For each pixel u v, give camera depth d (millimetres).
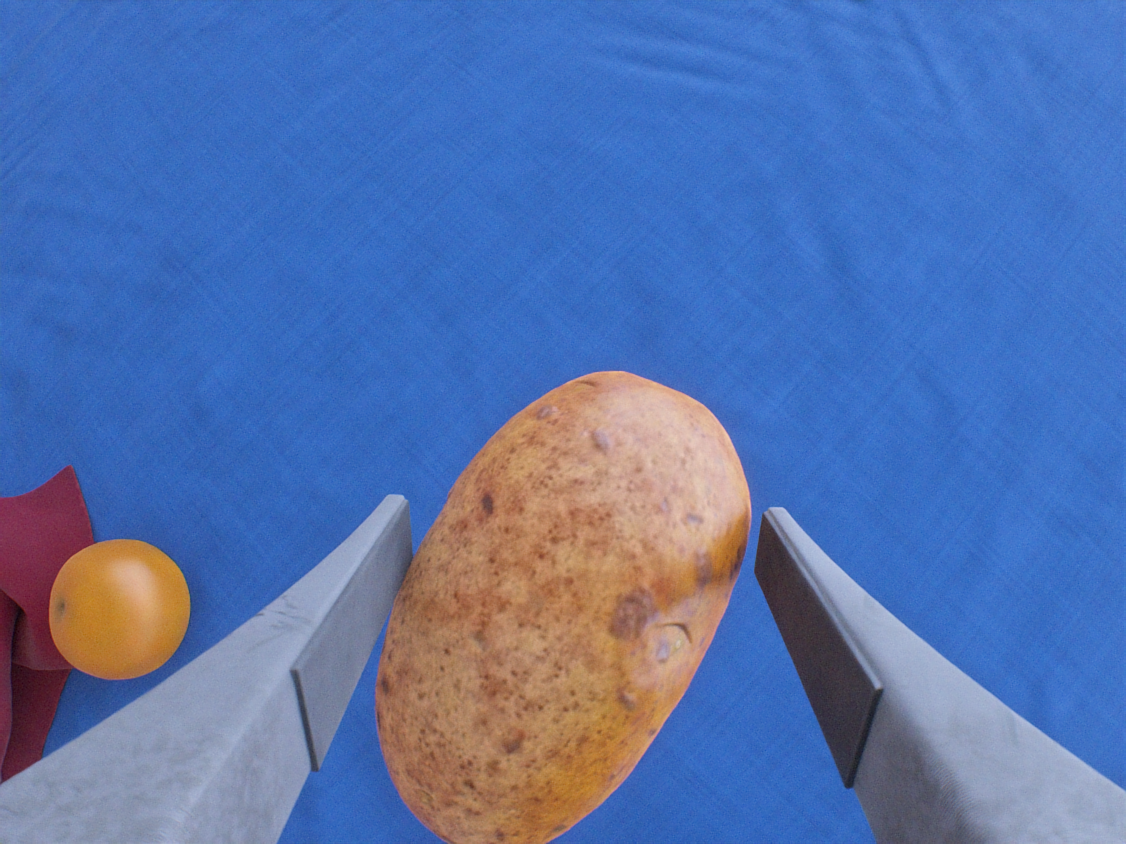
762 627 291
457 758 105
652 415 124
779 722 281
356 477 326
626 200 344
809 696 95
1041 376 301
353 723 299
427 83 374
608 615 107
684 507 116
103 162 392
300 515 324
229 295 357
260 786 65
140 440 343
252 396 342
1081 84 334
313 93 383
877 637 83
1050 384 299
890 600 287
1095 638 271
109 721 61
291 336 347
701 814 275
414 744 108
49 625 292
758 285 326
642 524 112
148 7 423
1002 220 320
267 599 317
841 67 350
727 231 334
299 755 76
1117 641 269
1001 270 315
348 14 395
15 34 441
